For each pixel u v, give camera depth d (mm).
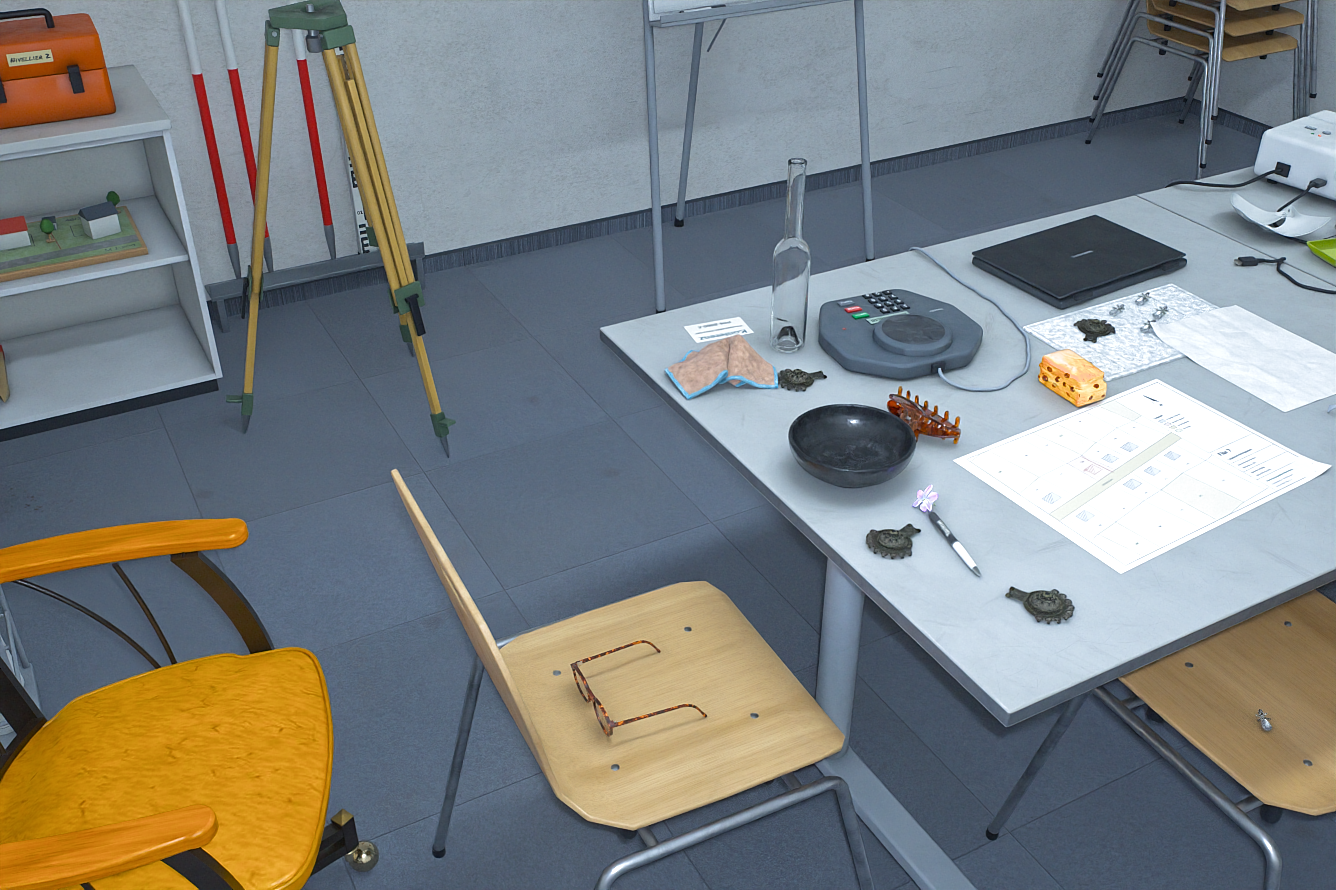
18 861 1323
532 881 2096
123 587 2716
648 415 3299
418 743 2348
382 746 2341
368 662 2527
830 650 1990
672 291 3893
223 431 3228
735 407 1909
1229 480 1754
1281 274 2294
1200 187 2638
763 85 4261
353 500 2982
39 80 2868
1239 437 1845
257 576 2748
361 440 3195
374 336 3648
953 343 2014
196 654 2544
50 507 2954
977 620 1511
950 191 4565
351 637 2587
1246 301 2206
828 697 2041
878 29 4376
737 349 1966
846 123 4503
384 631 2603
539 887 2086
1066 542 1637
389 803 2230
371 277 3905
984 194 4543
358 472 3078
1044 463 1787
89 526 2894
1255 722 1769
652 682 1831
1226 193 2611
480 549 2829
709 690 1818
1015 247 2328
